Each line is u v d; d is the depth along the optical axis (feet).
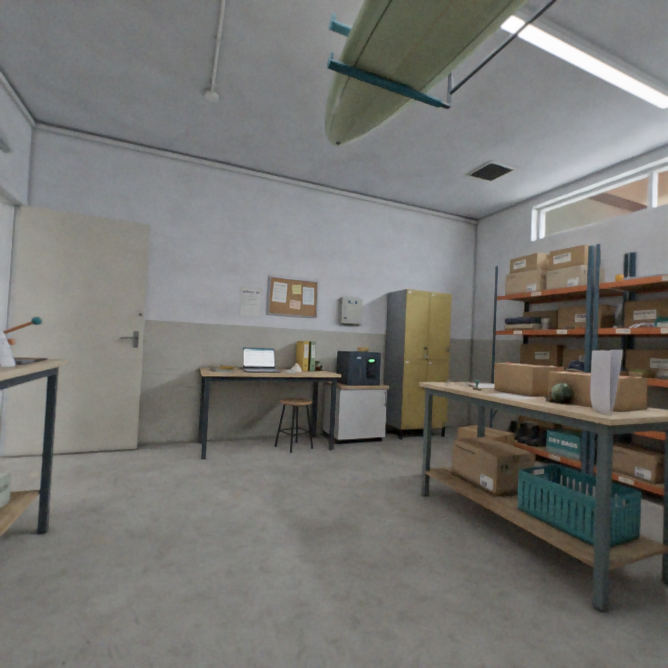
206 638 4.250
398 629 4.519
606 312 11.044
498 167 11.921
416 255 15.670
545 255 12.392
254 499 8.021
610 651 4.332
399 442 13.377
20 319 10.030
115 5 6.734
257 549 6.108
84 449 10.588
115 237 10.905
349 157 11.811
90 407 10.648
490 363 15.751
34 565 5.424
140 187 11.644
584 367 10.426
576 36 6.895
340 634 4.399
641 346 10.627
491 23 4.678
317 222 13.942
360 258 14.640
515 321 12.873
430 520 7.422
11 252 10.054
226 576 5.376
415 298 13.984
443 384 8.595
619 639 4.523
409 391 13.866
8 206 10.060
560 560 6.197
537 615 4.871
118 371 10.923
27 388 10.085
